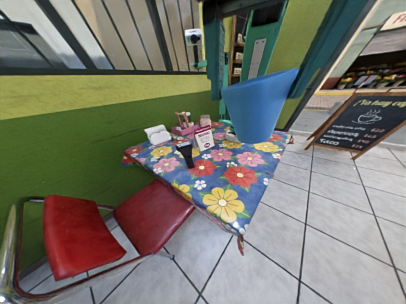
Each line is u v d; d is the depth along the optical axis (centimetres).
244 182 37.4
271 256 65.2
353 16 6.5
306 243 69.1
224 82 57.8
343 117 119.7
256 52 29.7
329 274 57.8
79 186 64.0
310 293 53.1
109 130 61.7
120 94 57.8
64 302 56.2
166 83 72.9
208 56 10.1
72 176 59.3
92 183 68.5
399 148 143.7
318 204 89.3
